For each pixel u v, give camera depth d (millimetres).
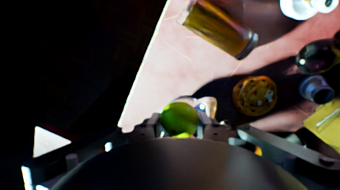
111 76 1331
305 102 452
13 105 1562
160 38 423
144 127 126
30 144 1761
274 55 411
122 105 1364
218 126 125
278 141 98
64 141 580
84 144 99
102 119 966
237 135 120
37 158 81
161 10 1097
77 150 92
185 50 429
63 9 1154
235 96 452
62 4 1141
